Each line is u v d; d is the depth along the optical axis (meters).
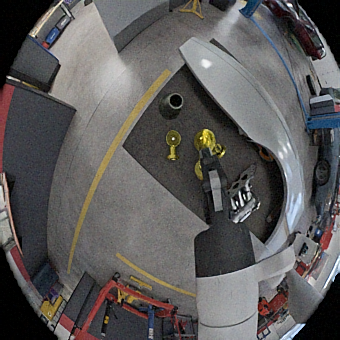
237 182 0.431
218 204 0.116
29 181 0.584
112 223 1.252
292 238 1.683
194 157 0.442
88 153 1.150
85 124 1.110
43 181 0.898
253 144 0.458
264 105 0.296
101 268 1.312
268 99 0.309
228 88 0.294
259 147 0.438
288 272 0.145
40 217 0.919
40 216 0.918
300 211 0.420
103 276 1.331
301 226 1.711
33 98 0.331
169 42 1.087
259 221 0.505
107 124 1.141
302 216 1.656
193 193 0.455
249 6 0.748
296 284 0.084
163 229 1.306
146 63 1.102
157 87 1.147
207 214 0.137
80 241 1.242
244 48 1.149
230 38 1.119
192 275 1.425
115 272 1.332
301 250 1.127
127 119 1.157
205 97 0.423
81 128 1.109
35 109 0.416
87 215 1.217
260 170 0.474
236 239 0.090
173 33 1.070
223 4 0.854
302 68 1.261
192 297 1.504
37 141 0.602
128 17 0.673
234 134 0.446
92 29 0.895
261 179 0.479
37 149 0.637
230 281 0.067
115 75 1.084
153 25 1.027
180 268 1.390
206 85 0.299
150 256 1.334
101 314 0.842
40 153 0.711
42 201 0.944
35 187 0.729
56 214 1.166
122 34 0.837
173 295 1.460
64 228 1.200
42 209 0.966
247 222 0.496
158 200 1.267
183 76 0.408
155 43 1.075
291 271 0.137
